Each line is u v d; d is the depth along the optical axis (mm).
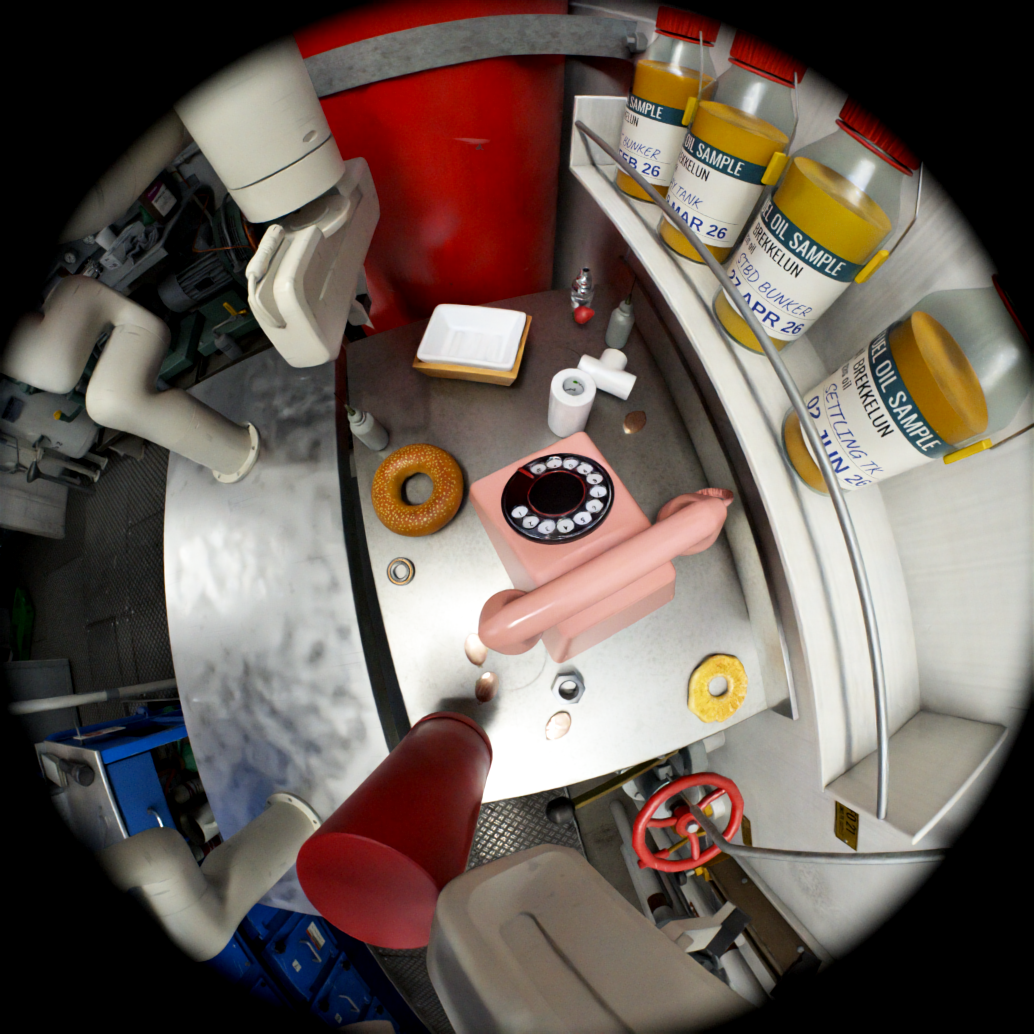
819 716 141
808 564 158
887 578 153
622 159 166
